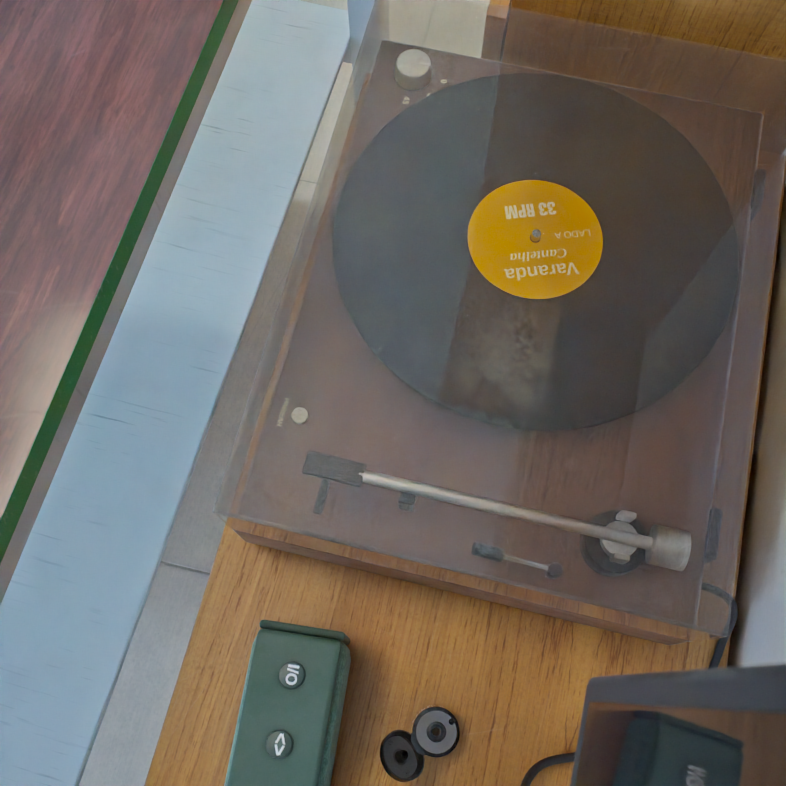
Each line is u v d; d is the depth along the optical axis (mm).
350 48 1203
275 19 1190
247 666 646
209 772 623
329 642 577
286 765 553
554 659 647
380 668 646
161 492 980
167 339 1039
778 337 739
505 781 621
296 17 1191
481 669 645
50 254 537
